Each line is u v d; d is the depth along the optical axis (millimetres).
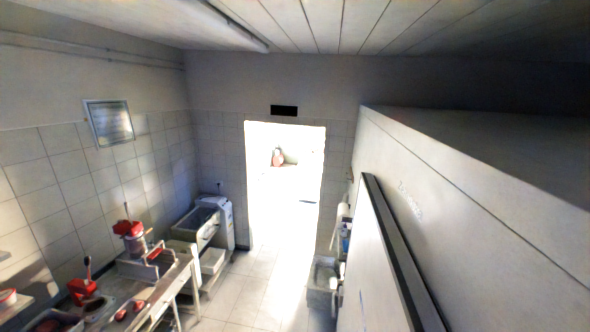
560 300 251
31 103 1253
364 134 1770
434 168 576
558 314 252
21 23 1182
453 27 1154
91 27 1516
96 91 1589
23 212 1266
